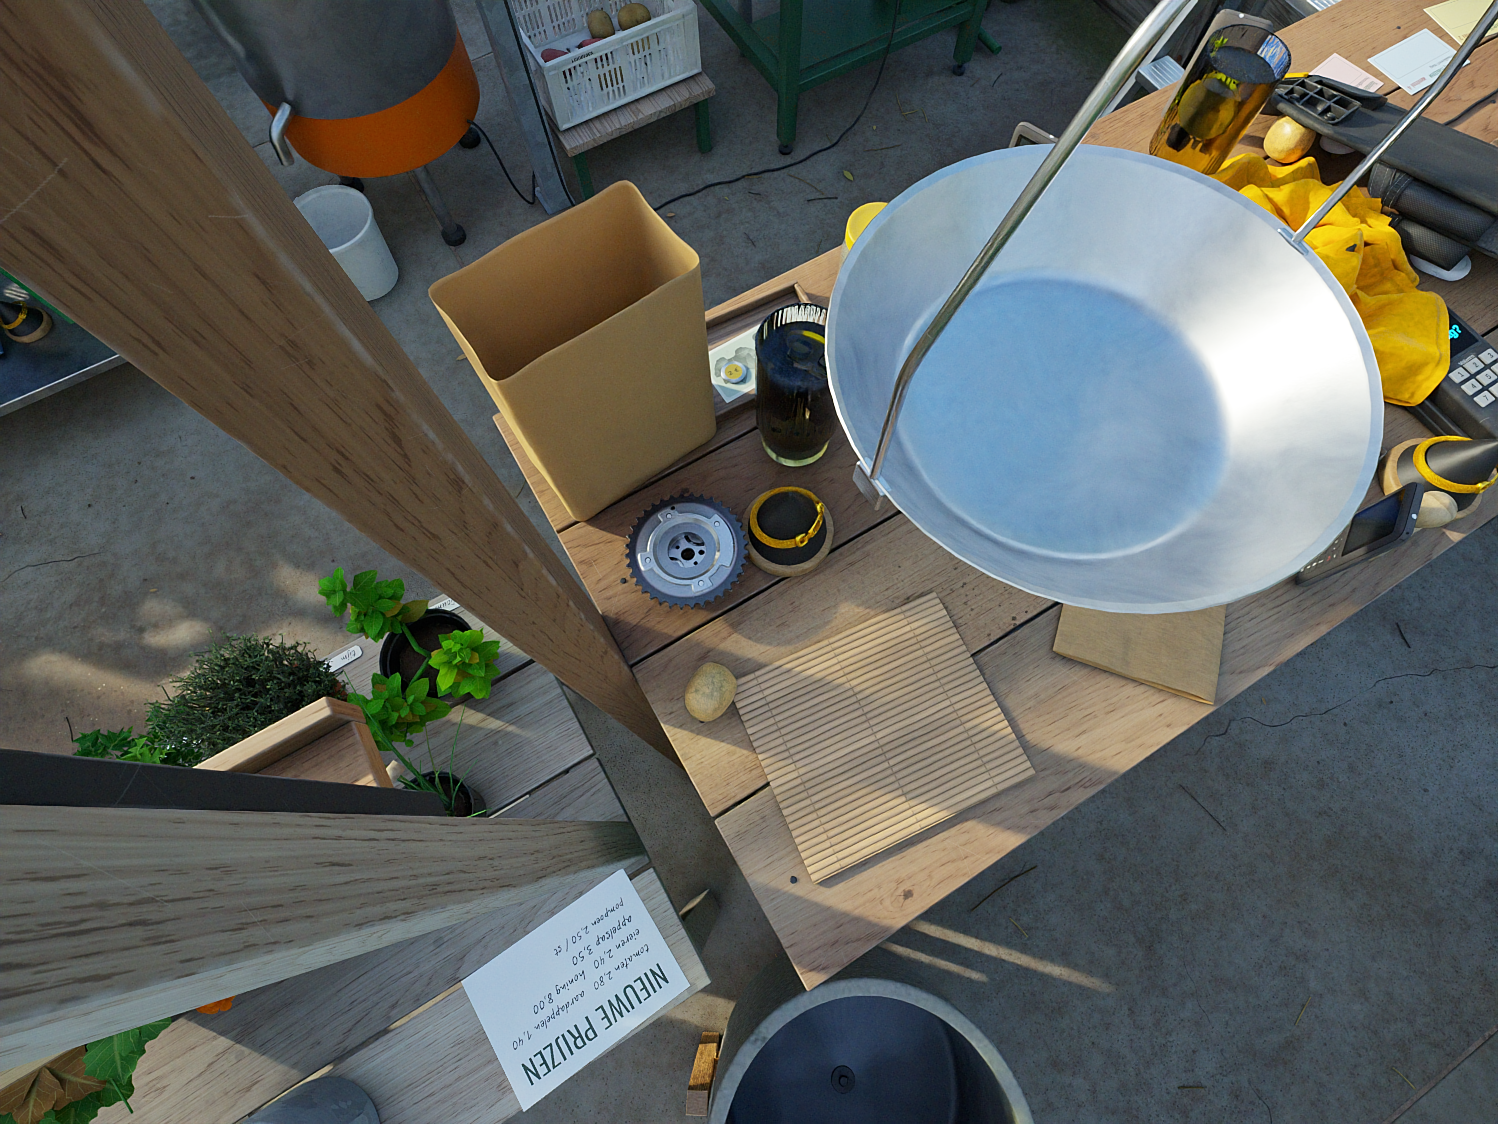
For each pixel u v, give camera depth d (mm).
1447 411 716
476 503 296
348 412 220
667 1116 1296
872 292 443
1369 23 931
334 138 1599
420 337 1845
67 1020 144
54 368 1551
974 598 676
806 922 586
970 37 2045
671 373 592
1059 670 654
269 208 183
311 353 196
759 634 664
